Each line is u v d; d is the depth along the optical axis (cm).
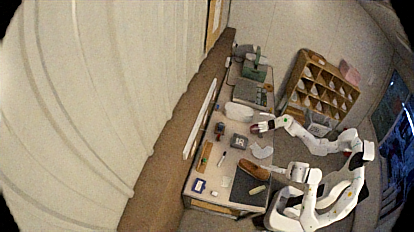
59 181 19.7
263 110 152.6
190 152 97.7
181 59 80.0
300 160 206.8
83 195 28.5
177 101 93.2
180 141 78.1
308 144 96.6
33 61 9.2
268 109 156.9
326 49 158.4
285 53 192.2
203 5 78.2
